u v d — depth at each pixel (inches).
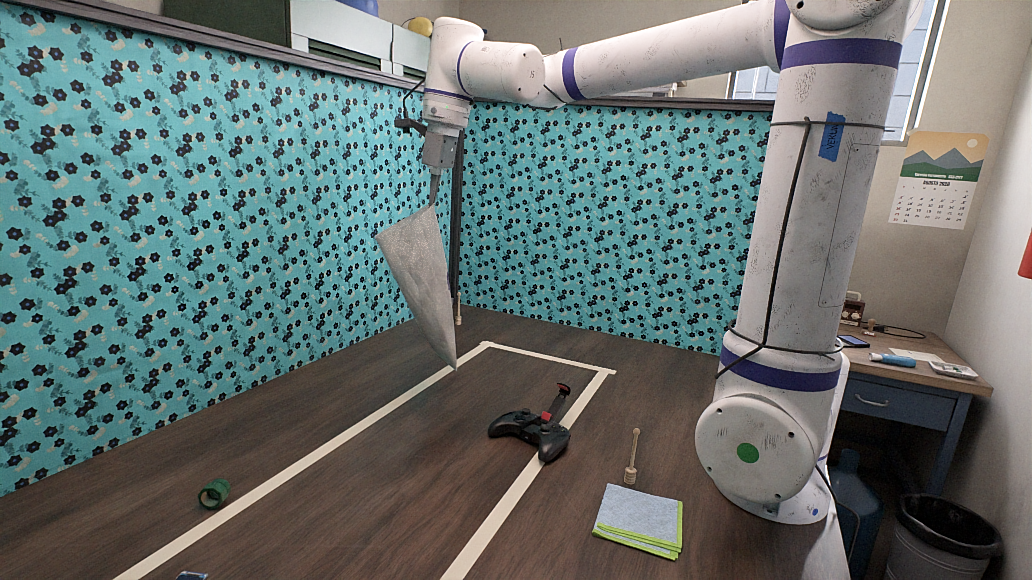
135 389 39.15
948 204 90.84
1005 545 65.26
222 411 44.46
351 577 28.61
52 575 27.40
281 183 48.00
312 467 37.83
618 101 63.20
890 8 23.39
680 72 35.74
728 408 29.35
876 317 98.74
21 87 30.35
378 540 31.38
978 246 87.66
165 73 37.35
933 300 94.64
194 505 33.19
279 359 51.28
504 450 41.68
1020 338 70.25
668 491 38.00
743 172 60.14
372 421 44.56
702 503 36.93
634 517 34.52
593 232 68.80
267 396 47.52
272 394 47.95
